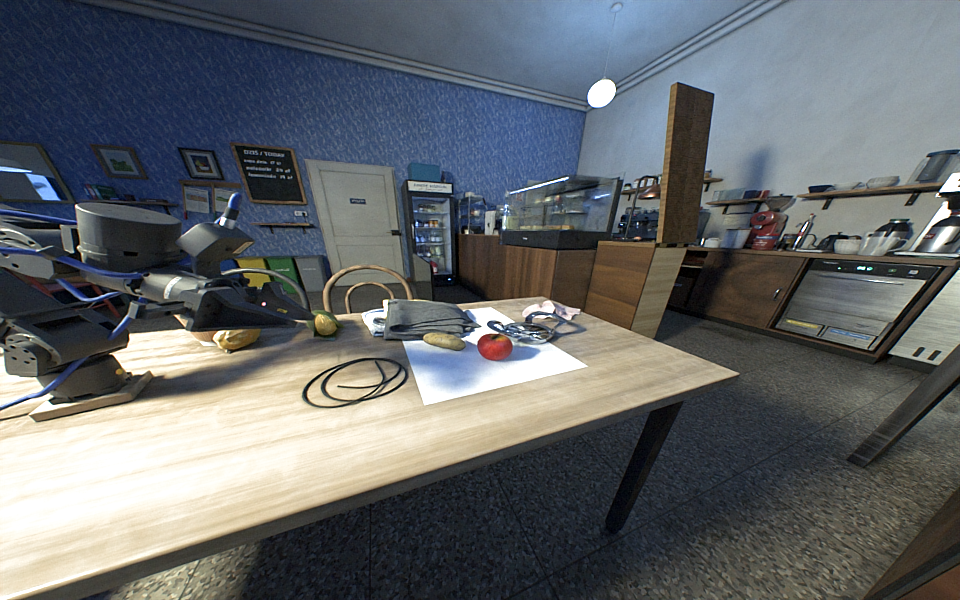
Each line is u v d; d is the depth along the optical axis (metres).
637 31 2.599
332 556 0.667
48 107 2.385
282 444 0.293
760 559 0.670
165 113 2.642
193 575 0.627
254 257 3.192
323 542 0.697
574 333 0.625
